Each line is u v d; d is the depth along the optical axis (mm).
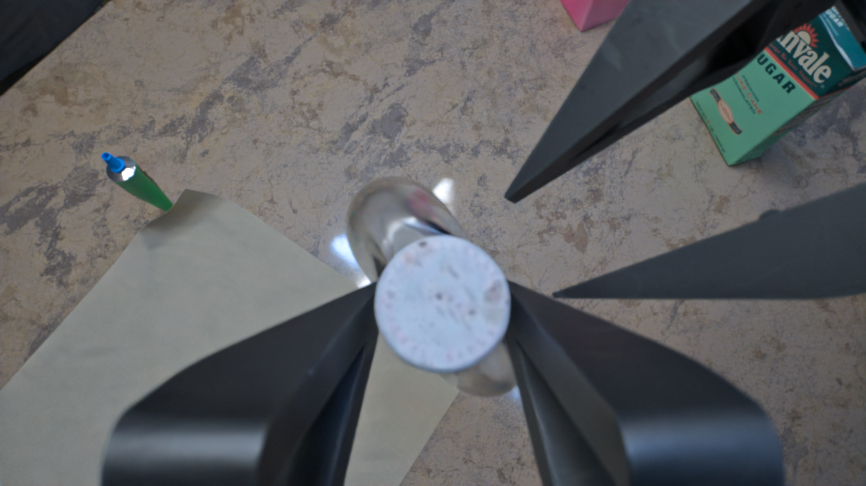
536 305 120
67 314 512
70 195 543
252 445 69
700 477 69
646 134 596
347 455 115
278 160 565
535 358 112
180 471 69
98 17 600
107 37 593
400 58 606
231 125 573
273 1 617
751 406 73
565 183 575
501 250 551
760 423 71
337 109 584
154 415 72
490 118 591
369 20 617
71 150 556
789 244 109
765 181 588
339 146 573
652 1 119
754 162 594
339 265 539
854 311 554
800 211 107
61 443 481
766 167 593
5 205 537
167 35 598
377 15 619
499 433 504
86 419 487
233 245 537
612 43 125
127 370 500
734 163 583
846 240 103
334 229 548
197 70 588
